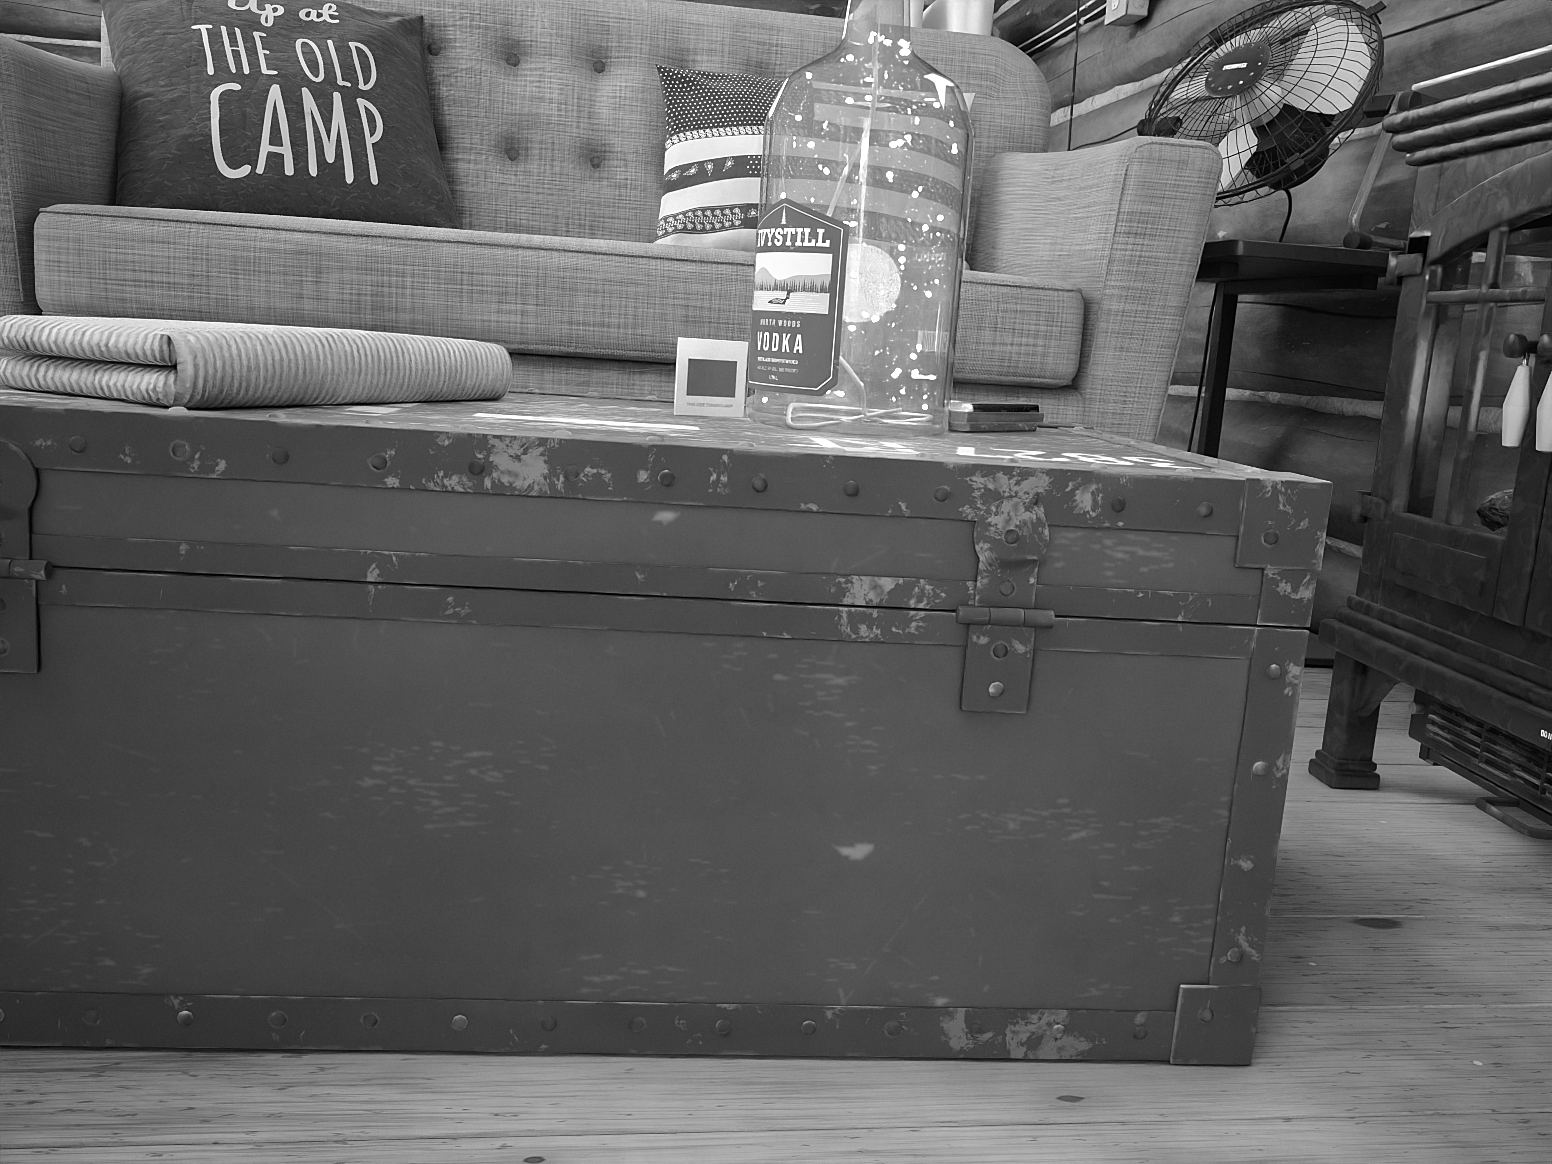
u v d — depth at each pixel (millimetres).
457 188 1913
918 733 691
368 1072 678
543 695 668
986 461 679
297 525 642
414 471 641
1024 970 721
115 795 657
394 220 1699
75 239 1340
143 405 680
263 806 665
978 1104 687
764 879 697
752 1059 715
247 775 662
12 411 619
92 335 681
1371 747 1251
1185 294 1511
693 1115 660
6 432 621
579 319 1415
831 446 724
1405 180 1775
